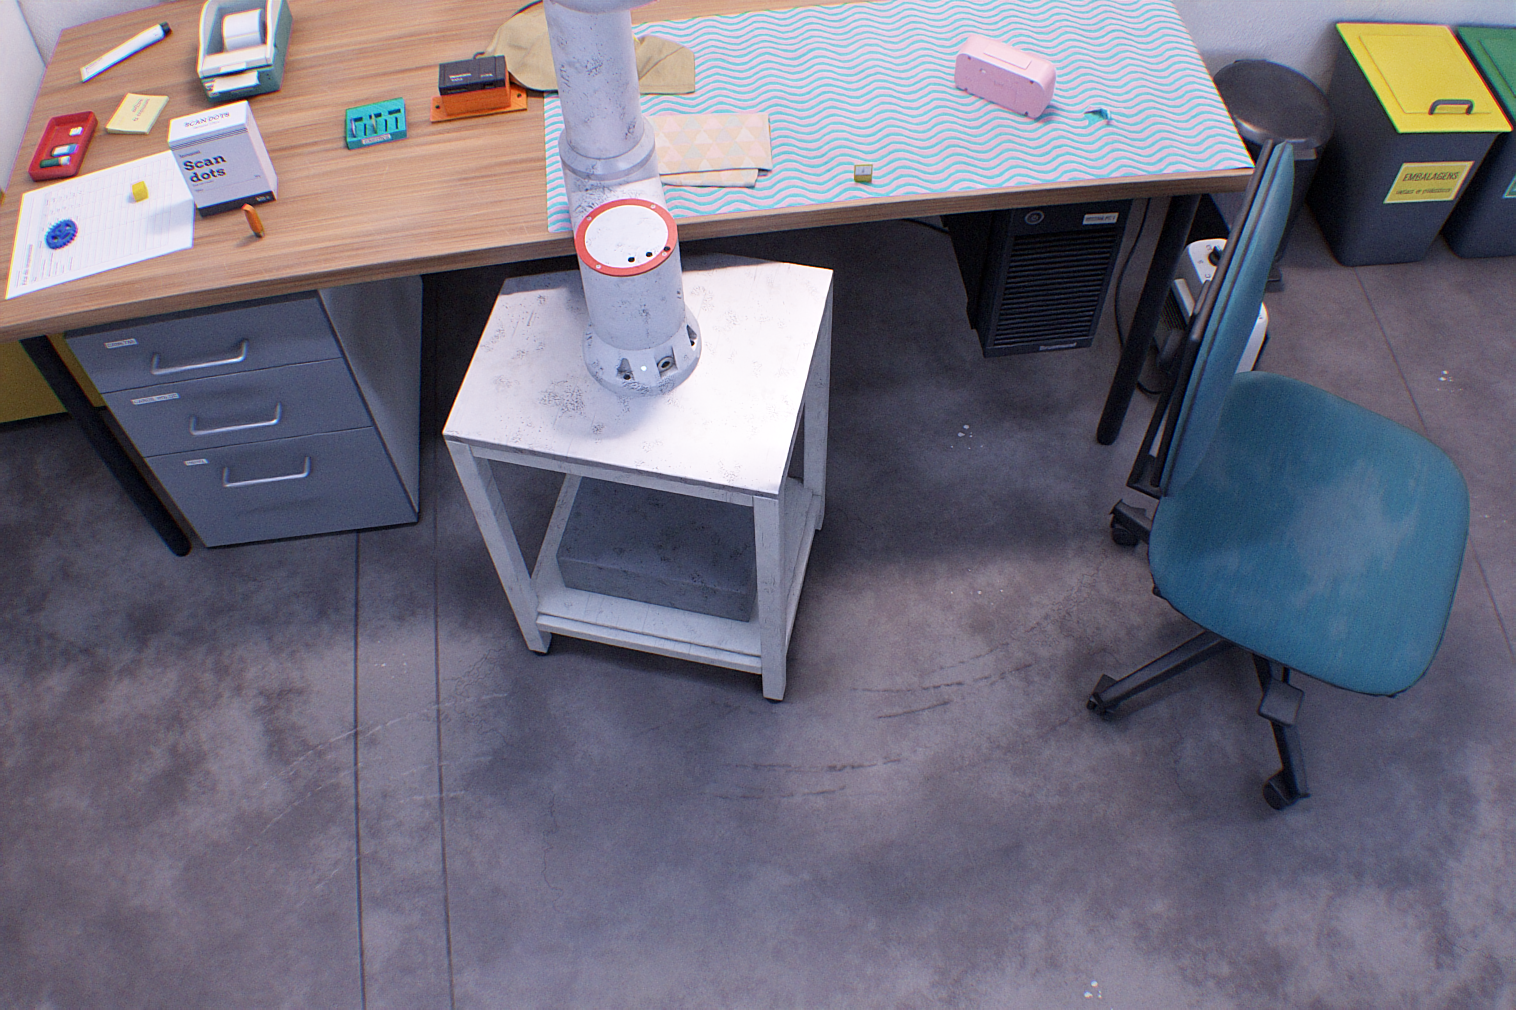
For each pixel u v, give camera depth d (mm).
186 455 2025
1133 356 2160
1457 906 1930
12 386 2277
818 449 2070
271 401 1944
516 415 1635
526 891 1979
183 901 1951
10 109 1914
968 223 2090
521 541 2297
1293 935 1923
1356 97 2389
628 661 2180
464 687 2155
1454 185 2405
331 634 2203
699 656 2042
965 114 1795
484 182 1735
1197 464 1611
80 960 1886
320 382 1925
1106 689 2054
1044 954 1924
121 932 1917
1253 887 1967
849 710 2135
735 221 1701
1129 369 2191
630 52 1429
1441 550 1794
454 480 2362
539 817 2041
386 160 1762
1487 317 2559
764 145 1746
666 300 1545
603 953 1930
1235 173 1744
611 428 1624
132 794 2043
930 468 2370
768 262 1759
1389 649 1710
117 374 1827
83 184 1761
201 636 2199
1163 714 2124
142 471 2375
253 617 2219
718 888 1984
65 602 2229
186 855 1992
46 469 2379
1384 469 1857
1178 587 1780
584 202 1557
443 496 2344
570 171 1549
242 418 1968
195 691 2144
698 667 2175
